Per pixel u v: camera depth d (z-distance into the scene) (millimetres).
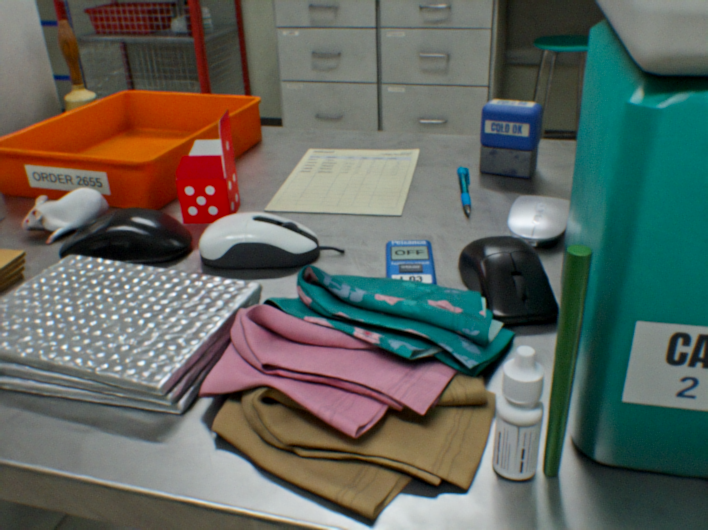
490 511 360
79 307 511
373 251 637
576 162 496
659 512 355
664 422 359
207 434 421
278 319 440
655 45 278
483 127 784
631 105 298
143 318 493
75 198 697
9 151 759
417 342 450
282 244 604
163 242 624
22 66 948
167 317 494
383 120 3159
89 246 622
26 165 765
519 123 762
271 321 440
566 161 837
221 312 497
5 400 458
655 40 277
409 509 363
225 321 488
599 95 387
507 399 358
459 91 3001
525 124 759
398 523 355
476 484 377
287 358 427
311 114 3243
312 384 420
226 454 405
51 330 483
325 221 702
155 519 389
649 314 332
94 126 941
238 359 442
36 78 977
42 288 539
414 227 681
